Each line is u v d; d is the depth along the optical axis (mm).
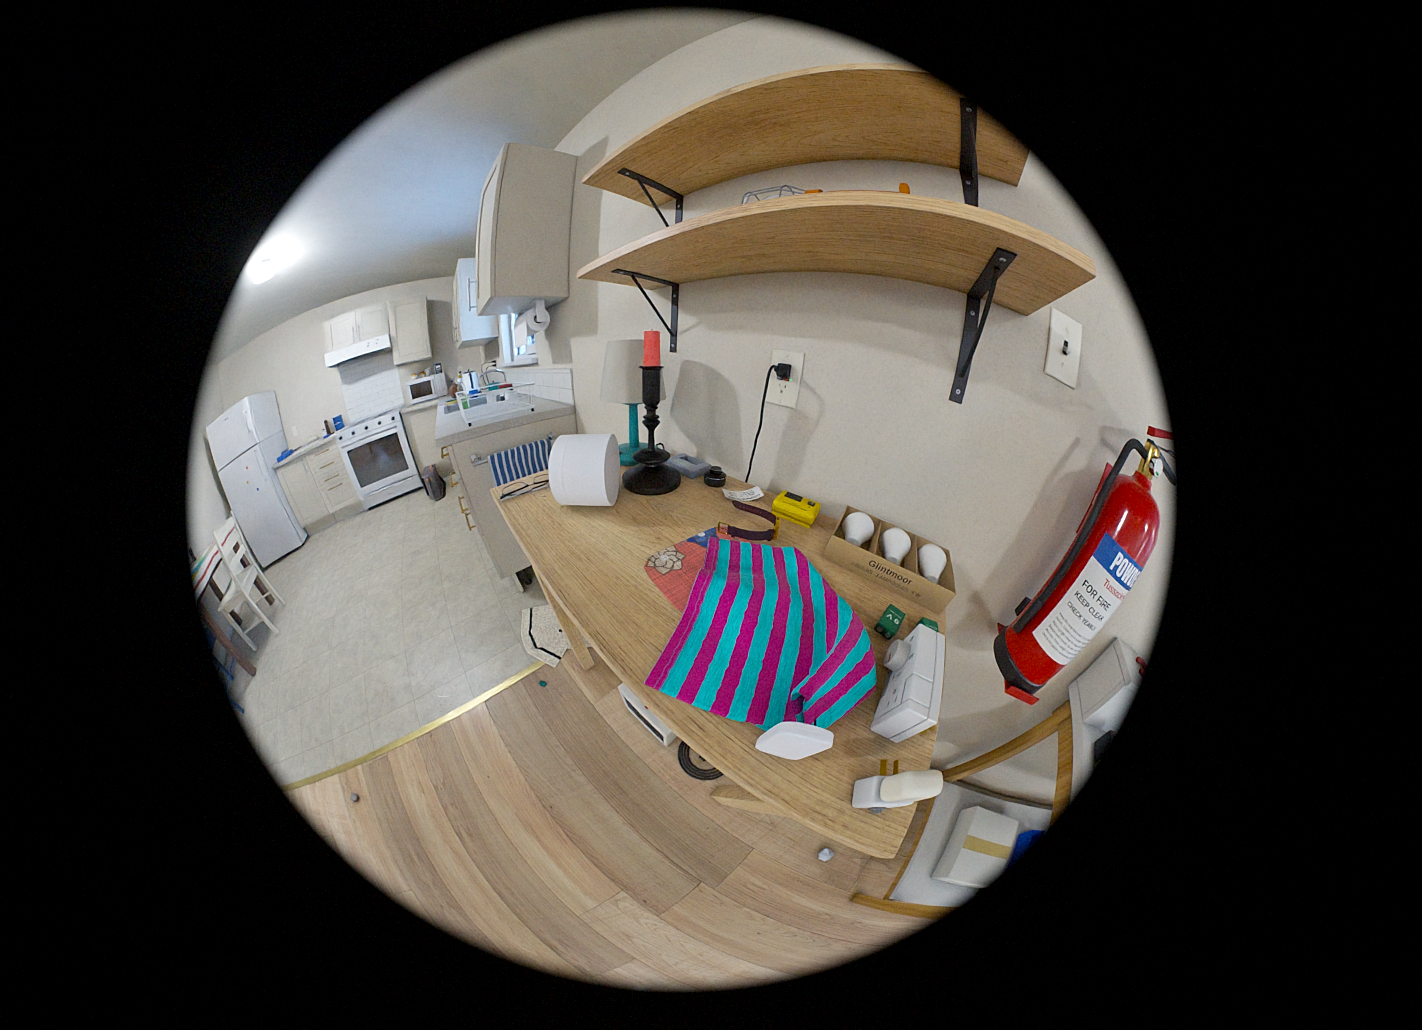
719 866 320
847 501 479
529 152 377
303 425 1036
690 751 686
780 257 318
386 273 1037
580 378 1008
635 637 257
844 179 209
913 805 79
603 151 436
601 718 770
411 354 1723
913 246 159
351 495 1517
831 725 170
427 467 2047
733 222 229
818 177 233
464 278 1262
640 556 369
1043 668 119
